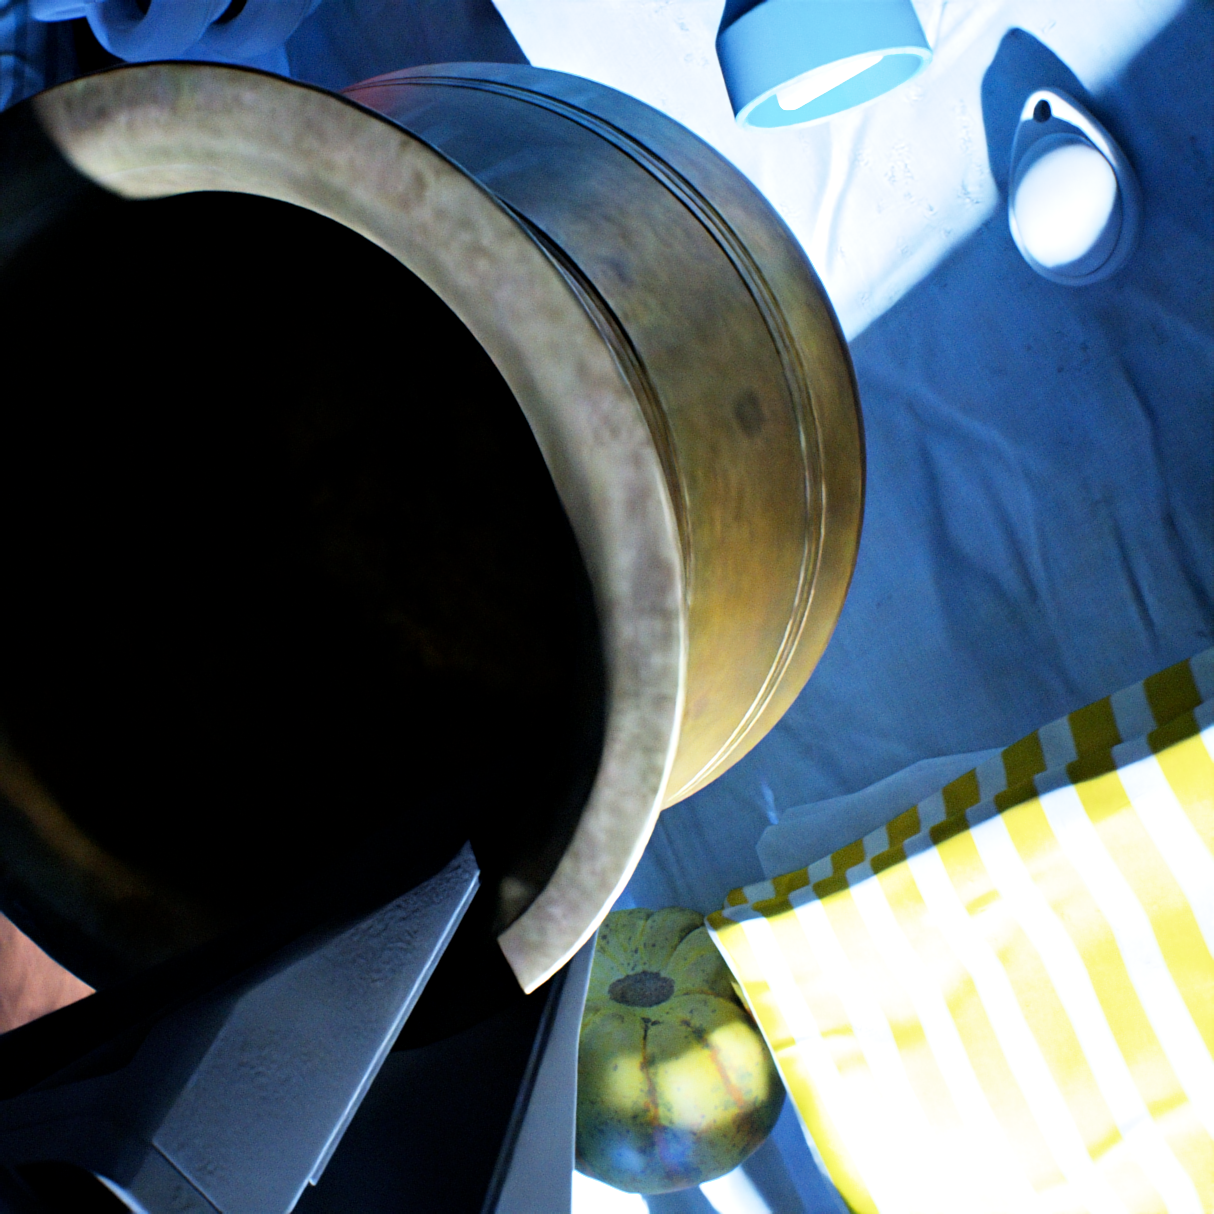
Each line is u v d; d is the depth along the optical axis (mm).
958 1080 363
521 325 146
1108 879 314
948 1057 365
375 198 149
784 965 408
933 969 365
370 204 150
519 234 143
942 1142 372
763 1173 505
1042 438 345
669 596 147
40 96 161
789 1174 493
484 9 476
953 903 352
